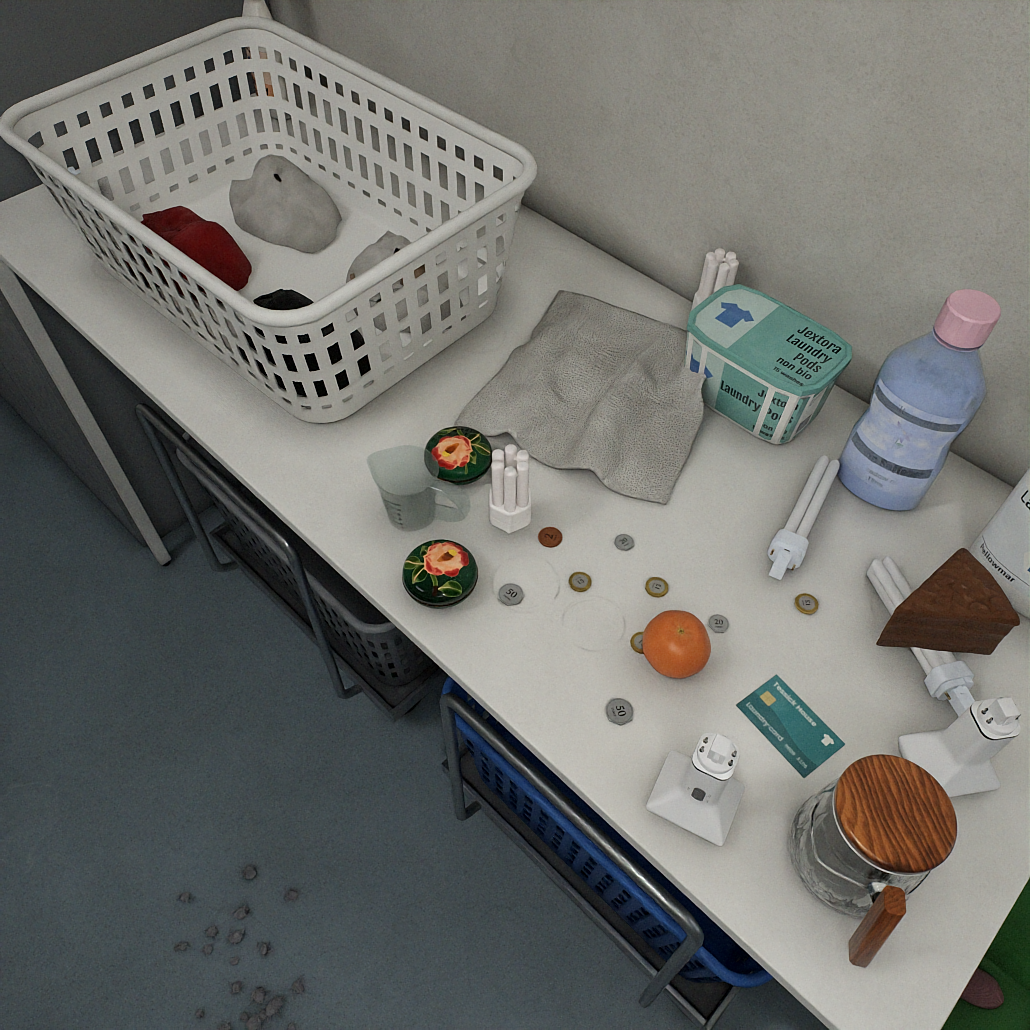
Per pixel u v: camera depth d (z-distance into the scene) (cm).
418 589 84.5
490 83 119.3
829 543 92.2
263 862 156.5
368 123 115.2
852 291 97.9
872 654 84.3
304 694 176.1
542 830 140.7
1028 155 77.2
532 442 99.3
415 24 123.1
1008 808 75.5
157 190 121.5
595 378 105.8
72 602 188.2
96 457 172.3
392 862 156.8
